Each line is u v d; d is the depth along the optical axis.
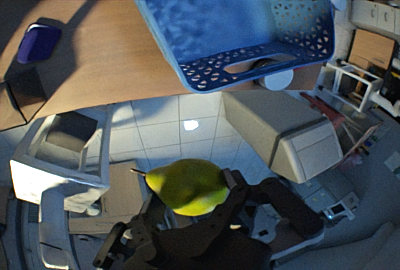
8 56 0.095
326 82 1.400
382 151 1.259
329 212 1.652
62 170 0.369
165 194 0.129
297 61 0.161
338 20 0.786
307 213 0.058
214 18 0.172
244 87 0.294
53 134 0.622
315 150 0.689
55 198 0.367
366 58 0.924
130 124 1.117
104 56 0.176
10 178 0.988
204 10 0.158
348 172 1.801
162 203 0.149
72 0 0.086
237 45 0.217
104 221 0.859
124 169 1.275
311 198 1.896
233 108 1.083
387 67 0.748
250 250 0.051
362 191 1.524
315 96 1.520
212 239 0.059
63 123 0.607
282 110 0.843
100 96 0.220
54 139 0.643
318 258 1.585
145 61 0.204
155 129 1.227
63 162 1.148
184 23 0.169
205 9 0.157
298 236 0.052
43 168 0.317
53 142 0.653
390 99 0.959
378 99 0.846
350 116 1.661
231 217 0.075
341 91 1.184
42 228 0.248
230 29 0.192
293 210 0.064
